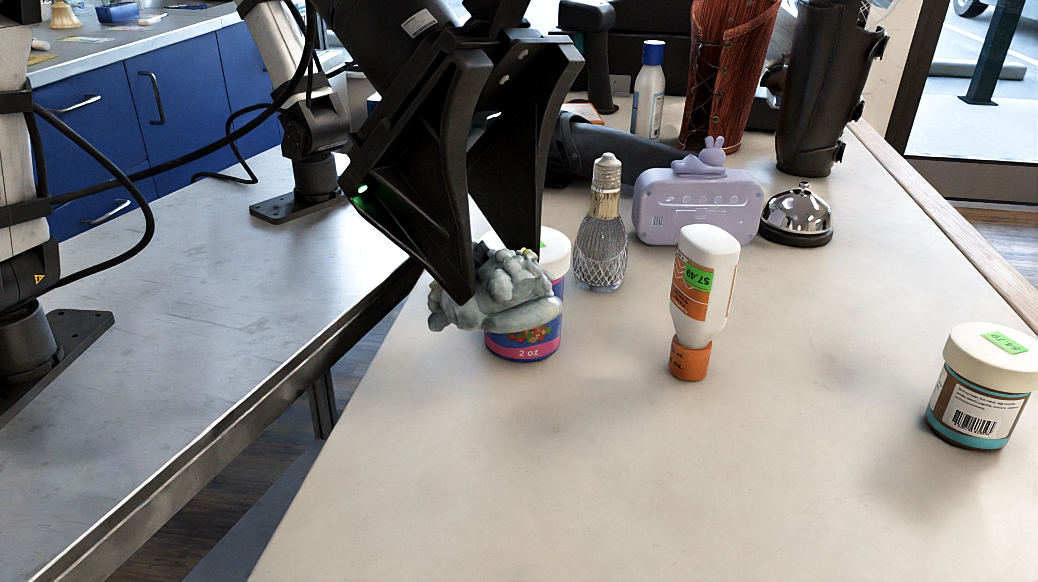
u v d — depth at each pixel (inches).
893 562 16.26
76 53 62.77
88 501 21.05
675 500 17.79
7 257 22.76
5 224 21.95
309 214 39.88
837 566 16.13
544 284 13.64
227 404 25.12
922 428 20.43
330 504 17.44
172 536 60.38
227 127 39.50
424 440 19.54
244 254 35.38
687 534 16.85
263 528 48.93
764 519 17.31
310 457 55.13
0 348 24.62
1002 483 18.55
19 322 24.69
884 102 122.65
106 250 35.45
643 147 34.97
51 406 24.83
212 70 82.90
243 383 26.20
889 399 21.58
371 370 22.33
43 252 23.90
